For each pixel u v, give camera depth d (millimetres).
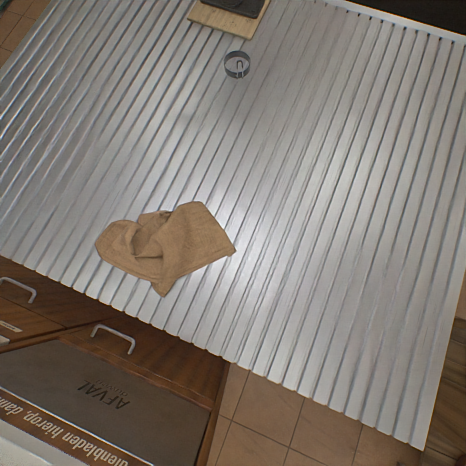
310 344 572
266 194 640
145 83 732
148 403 555
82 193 649
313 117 687
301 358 555
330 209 629
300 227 620
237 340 565
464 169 646
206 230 611
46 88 721
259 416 1308
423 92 712
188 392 662
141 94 712
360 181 644
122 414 487
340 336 563
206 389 719
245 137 677
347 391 550
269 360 566
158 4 783
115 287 595
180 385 682
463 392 1061
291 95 703
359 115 699
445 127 674
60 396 466
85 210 649
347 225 619
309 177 661
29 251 622
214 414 610
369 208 628
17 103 712
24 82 727
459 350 1216
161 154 670
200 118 692
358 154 660
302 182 646
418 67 731
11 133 691
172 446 457
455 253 604
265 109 708
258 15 754
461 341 1224
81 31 765
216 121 690
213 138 678
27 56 747
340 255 615
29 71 735
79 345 672
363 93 701
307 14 767
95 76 731
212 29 761
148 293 603
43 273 605
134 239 612
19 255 616
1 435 346
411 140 667
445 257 598
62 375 529
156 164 663
